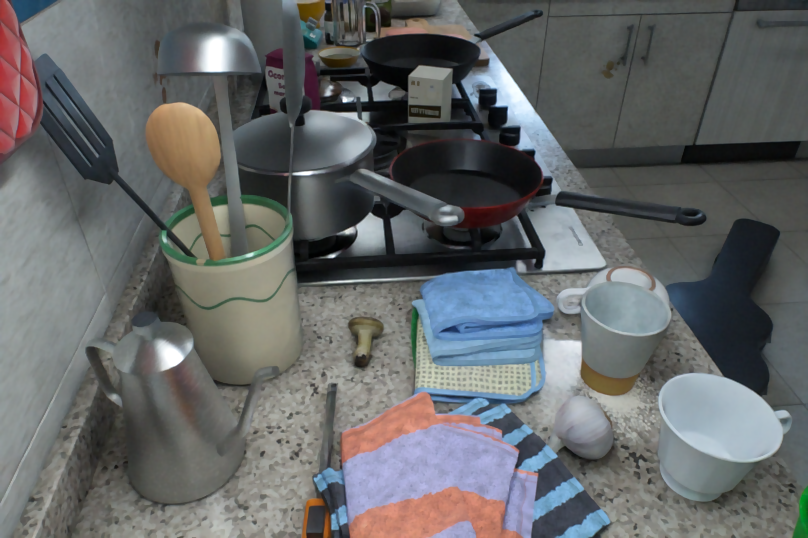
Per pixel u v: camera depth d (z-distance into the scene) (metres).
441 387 0.587
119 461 0.539
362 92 1.279
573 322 0.690
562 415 0.522
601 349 0.562
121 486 0.518
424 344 0.629
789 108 2.851
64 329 0.520
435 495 0.457
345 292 0.735
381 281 0.748
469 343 0.619
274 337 0.589
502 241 0.815
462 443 0.506
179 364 0.454
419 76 1.042
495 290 0.670
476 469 0.485
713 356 1.721
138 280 0.672
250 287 0.542
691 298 1.936
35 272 0.478
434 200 0.592
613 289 0.599
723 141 2.922
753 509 0.500
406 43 1.310
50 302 0.499
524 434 0.538
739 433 0.508
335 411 0.585
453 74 1.151
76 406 0.525
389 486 0.467
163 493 0.497
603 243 0.822
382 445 0.502
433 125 1.029
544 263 0.773
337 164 0.691
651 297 0.584
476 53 1.226
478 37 1.283
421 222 0.855
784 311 2.113
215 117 1.069
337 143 0.713
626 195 2.785
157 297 0.713
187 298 0.554
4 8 0.383
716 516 0.495
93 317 0.579
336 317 0.698
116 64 0.669
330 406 0.573
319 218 0.718
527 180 0.818
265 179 0.688
